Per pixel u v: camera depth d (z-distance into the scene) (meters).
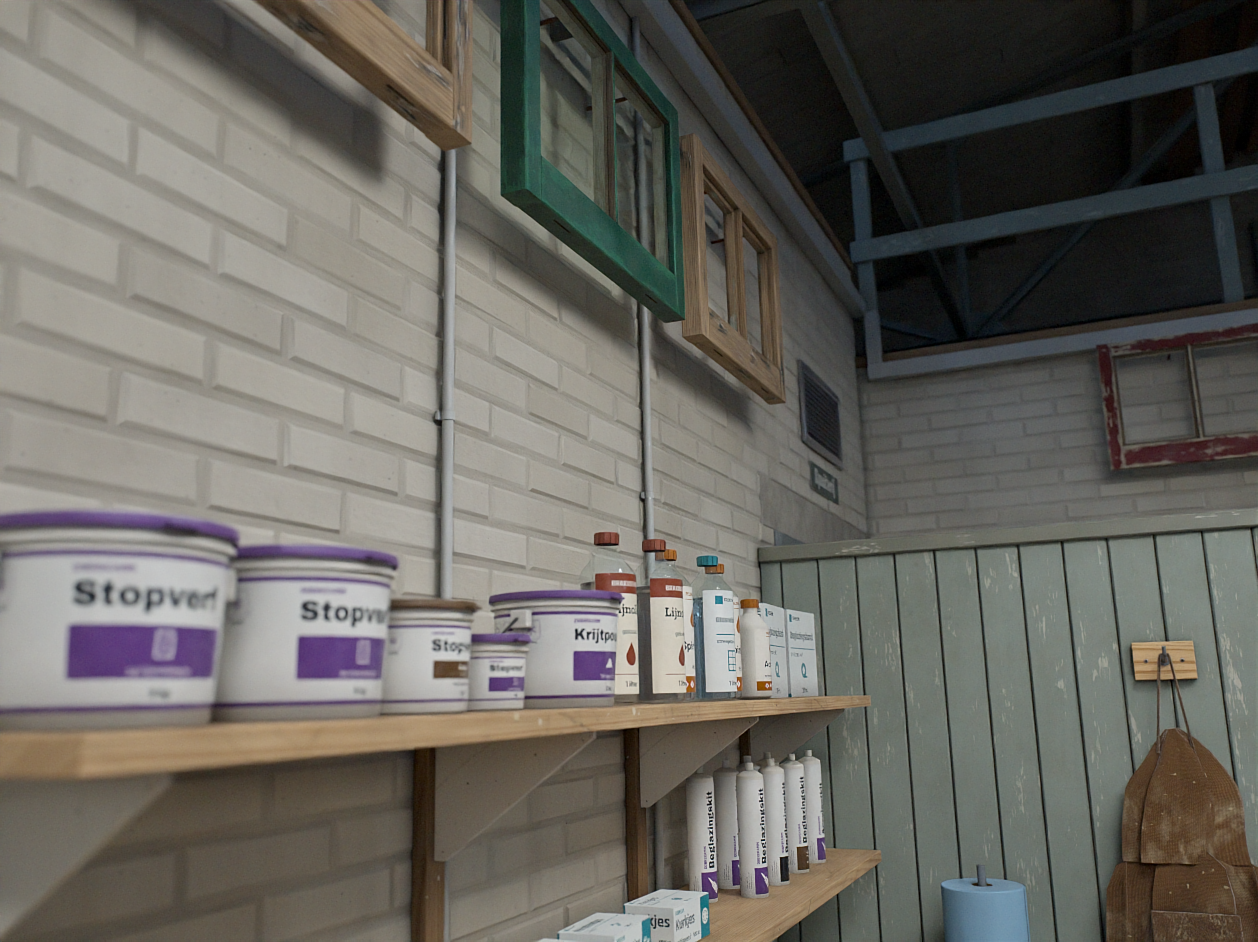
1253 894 2.130
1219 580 2.313
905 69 5.631
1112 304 7.437
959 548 2.550
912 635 2.560
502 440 1.634
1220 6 5.390
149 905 0.967
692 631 1.758
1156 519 2.374
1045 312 7.611
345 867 1.214
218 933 1.036
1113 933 2.226
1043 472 3.829
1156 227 7.405
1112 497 3.722
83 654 0.703
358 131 1.383
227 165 1.160
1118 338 3.754
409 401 1.420
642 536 2.080
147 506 1.016
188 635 0.748
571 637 1.324
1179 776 2.225
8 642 0.707
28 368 0.914
